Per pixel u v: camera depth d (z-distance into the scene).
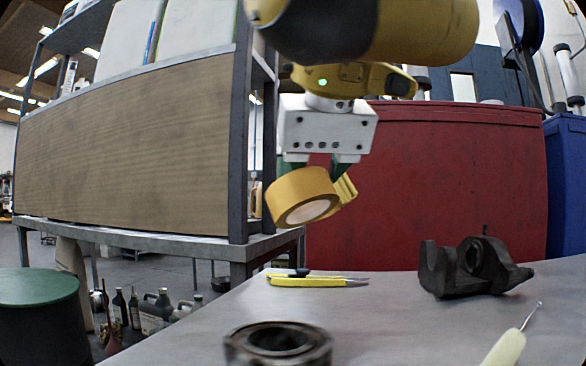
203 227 0.786
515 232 0.612
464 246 0.428
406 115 0.690
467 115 0.652
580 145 0.555
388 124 0.703
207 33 0.824
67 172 0.949
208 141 0.792
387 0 0.128
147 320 1.340
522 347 0.154
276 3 0.130
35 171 1.029
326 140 0.325
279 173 3.091
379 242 0.698
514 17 1.031
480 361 0.176
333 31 0.132
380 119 0.704
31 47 4.951
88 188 0.908
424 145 0.681
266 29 0.148
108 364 0.172
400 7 0.133
